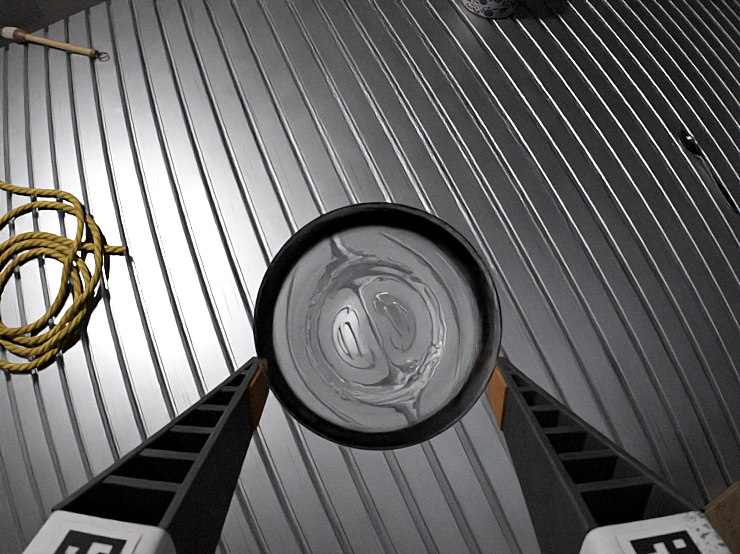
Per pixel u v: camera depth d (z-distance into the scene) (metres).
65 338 0.529
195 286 0.568
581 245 0.619
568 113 0.680
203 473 0.104
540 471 0.112
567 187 0.636
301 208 0.608
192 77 0.674
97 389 0.528
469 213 0.618
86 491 0.090
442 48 0.710
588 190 0.637
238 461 0.132
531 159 0.657
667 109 0.698
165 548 0.080
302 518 0.486
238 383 0.153
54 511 0.082
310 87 0.673
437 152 0.644
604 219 0.623
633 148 0.671
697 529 0.077
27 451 0.498
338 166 0.644
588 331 0.570
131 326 0.547
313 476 0.513
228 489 0.121
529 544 0.484
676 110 0.699
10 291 0.552
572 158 0.653
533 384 0.146
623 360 0.559
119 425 0.508
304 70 0.684
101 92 0.662
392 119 0.659
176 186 0.625
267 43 0.700
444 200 0.620
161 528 0.082
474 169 0.650
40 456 0.487
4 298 0.549
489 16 0.734
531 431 0.122
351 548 0.479
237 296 0.566
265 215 0.603
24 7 1.206
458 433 0.536
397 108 0.666
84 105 0.653
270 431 0.517
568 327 0.571
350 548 0.488
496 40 0.722
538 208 0.623
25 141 0.630
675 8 0.799
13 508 0.468
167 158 0.639
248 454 0.507
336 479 0.503
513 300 0.587
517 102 0.681
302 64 0.687
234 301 0.564
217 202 0.607
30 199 0.598
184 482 0.097
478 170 0.640
